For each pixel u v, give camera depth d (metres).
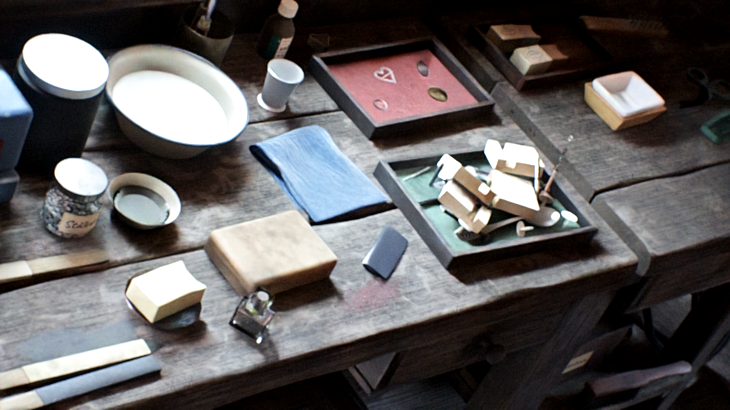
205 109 2.219
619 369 3.084
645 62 2.892
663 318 3.511
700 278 2.681
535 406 2.771
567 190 2.483
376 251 2.171
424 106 2.484
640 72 2.857
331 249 2.155
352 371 2.268
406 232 2.246
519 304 2.258
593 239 2.411
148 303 1.887
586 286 2.357
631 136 2.679
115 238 2.007
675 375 3.055
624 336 3.128
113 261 1.976
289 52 2.470
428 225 2.232
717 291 3.048
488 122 2.540
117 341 1.876
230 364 1.920
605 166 2.577
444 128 2.479
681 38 3.018
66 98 1.973
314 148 2.292
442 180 2.355
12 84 1.914
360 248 2.180
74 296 1.904
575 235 2.355
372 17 2.622
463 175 2.272
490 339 2.322
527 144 2.480
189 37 2.267
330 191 2.238
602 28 2.882
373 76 2.491
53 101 1.968
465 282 2.213
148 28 2.311
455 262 2.212
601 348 2.983
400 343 2.117
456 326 2.184
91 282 1.933
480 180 2.393
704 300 3.074
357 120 2.385
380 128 2.368
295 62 2.456
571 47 2.814
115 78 2.180
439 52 2.597
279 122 2.324
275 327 1.999
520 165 2.371
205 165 2.184
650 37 2.957
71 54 2.015
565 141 2.587
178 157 2.160
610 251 2.405
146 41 2.329
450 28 2.714
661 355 3.168
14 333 1.824
